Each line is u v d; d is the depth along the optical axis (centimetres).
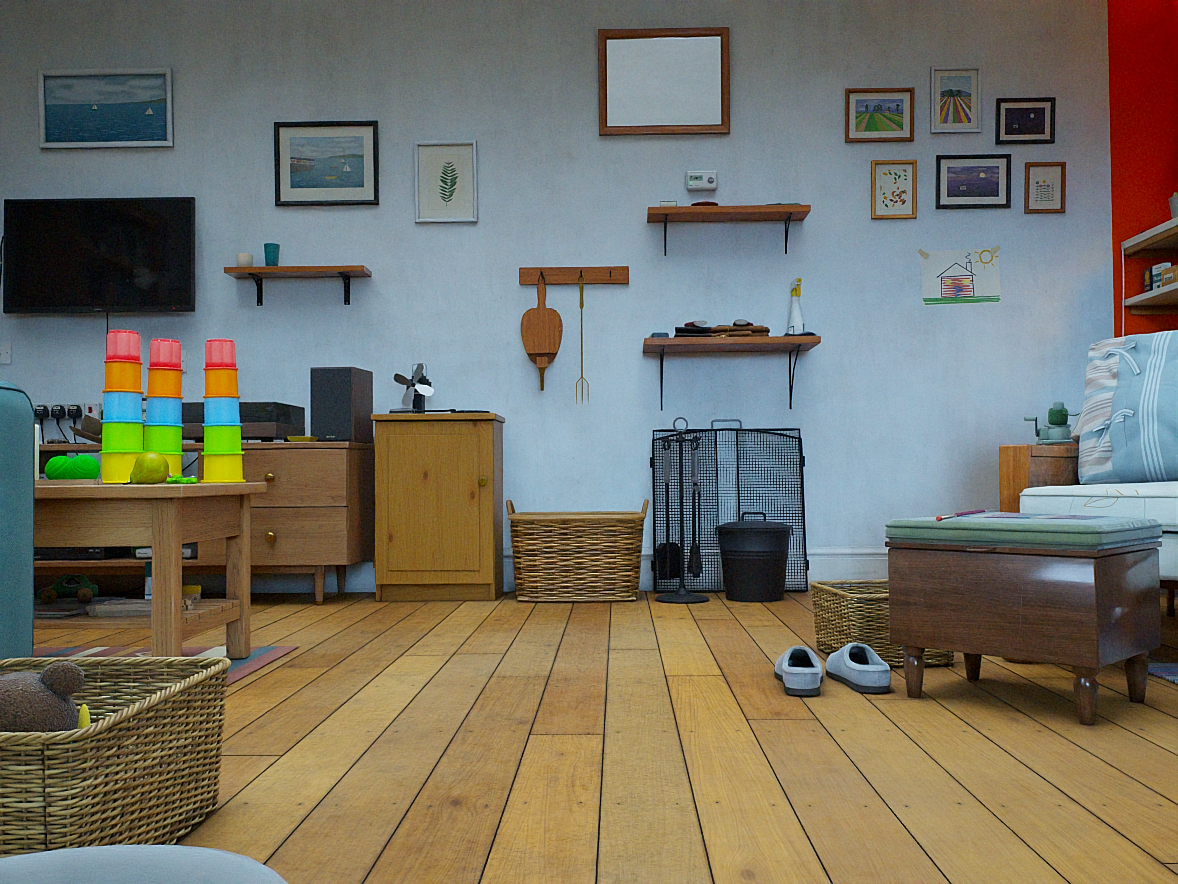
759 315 410.2
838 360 409.1
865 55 411.9
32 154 418.2
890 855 125.0
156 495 214.9
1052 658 189.5
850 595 242.1
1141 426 248.3
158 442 253.6
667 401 410.2
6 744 104.2
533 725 190.8
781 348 399.4
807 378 409.2
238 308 414.8
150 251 406.5
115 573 370.4
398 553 376.4
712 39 411.1
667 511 370.4
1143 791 148.9
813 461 408.3
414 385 397.2
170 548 217.6
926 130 410.6
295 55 416.9
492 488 376.7
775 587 369.1
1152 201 408.0
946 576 203.8
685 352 410.5
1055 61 410.2
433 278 413.4
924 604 206.9
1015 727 186.4
